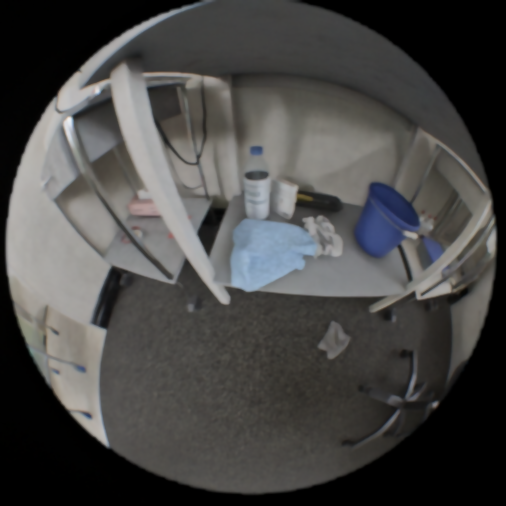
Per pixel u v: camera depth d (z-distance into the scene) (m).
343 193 0.601
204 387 0.413
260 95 0.343
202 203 0.648
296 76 0.251
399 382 0.261
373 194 0.336
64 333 0.357
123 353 0.447
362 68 0.064
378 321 0.513
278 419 0.315
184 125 0.450
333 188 0.596
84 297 0.401
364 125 0.327
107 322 0.516
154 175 0.155
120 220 0.220
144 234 0.557
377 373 0.353
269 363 0.480
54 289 0.212
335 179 0.557
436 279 0.329
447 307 0.363
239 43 0.068
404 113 0.158
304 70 0.181
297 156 0.518
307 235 0.458
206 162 0.596
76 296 0.348
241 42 0.066
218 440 0.236
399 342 0.409
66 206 0.282
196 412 0.330
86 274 0.433
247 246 0.395
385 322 0.500
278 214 0.572
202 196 0.764
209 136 0.493
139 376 0.393
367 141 0.373
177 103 0.291
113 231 0.621
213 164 0.602
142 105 0.088
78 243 0.383
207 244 0.837
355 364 0.418
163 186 0.176
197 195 0.762
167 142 0.233
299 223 0.541
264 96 0.344
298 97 0.325
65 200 0.269
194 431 0.256
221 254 0.474
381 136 0.328
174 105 0.284
